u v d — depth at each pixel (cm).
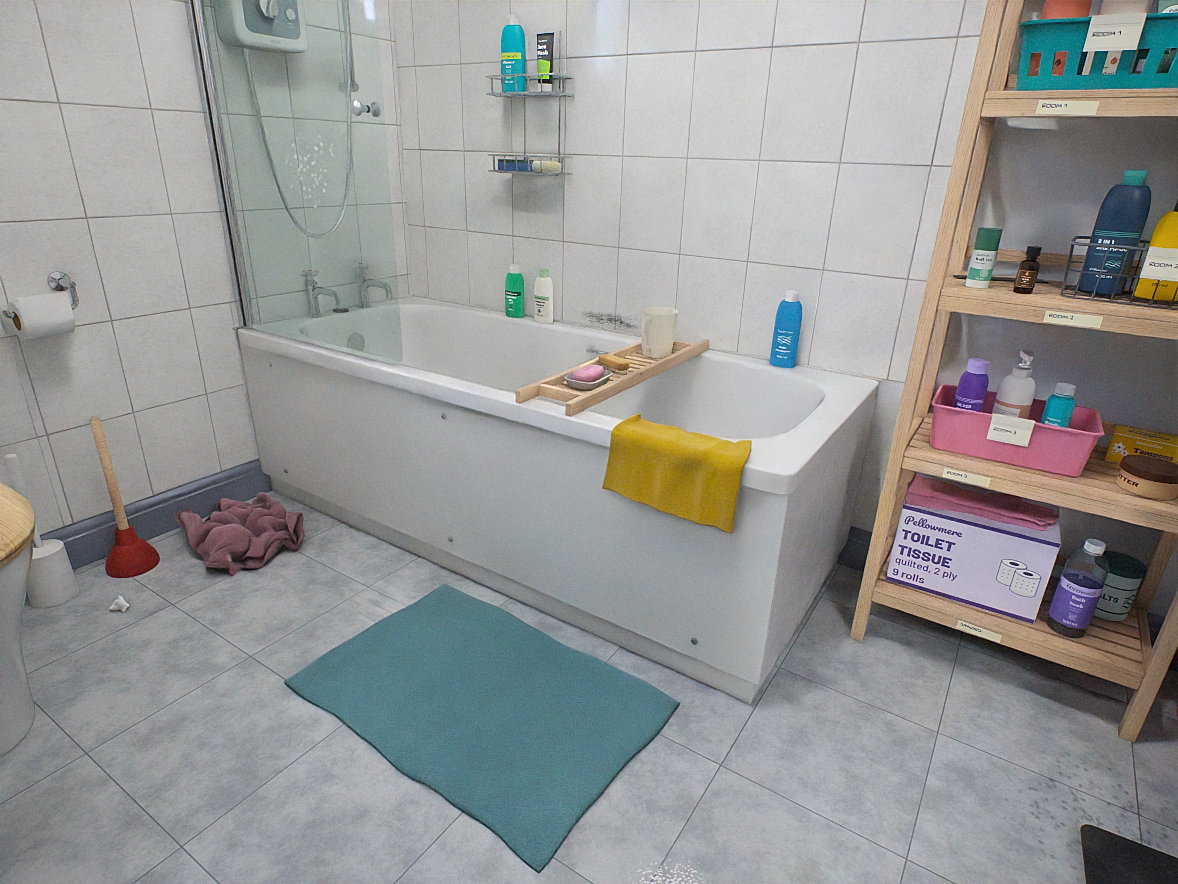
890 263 166.2
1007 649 163.9
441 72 221.7
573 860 111.8
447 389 161.4
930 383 165.5
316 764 127.8
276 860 110.4
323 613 169.1
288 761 128.2
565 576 160.5
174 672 148.8
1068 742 137.9
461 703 142.1
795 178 172.2
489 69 211.5
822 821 119.8
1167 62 112.7
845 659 159.0
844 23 156.2
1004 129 146.5
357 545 198.4
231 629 162.5
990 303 128.6
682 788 125.2
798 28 161.6
